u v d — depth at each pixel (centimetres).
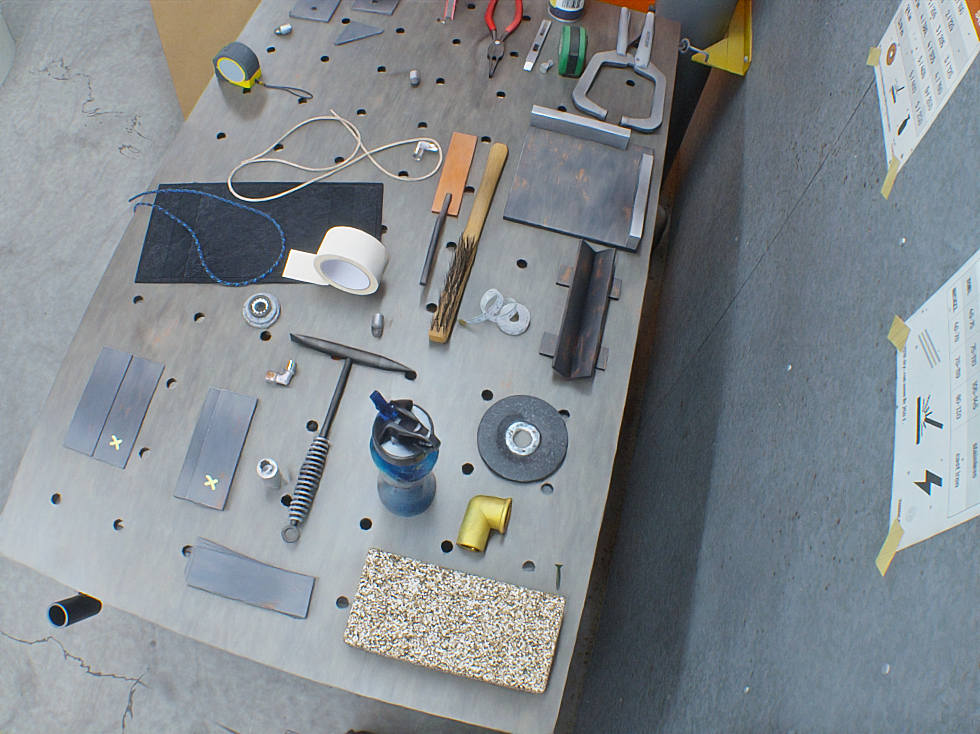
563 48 125.7
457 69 128.7
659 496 153.3
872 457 66.9
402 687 86.2
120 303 105.2
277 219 112.6
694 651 101.9
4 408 187.1
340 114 122.6
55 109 233.6
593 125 119.9
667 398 171.4
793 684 67.9
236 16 202.3
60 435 95.8
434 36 132.1
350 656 87.4
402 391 102.8
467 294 109.8
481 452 98.9
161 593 88.3
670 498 143.7
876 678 53.1
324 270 105.3
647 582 142.0
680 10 159.2
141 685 160.5
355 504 95.8
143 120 232.8
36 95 236.2
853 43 94.0
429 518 95.7
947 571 48.4
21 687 155.3
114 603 87.0
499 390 103.9
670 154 203.4
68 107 234.2
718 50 165.2
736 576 95.2
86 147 226.9
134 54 246.0
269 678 165.1
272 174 116.6
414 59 129.2
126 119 232.7
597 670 160.9
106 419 97.3
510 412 101.6
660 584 132.2
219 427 97.6
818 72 108.6
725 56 164.5
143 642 165.3
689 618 109.3
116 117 232.9
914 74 72.5
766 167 130.6
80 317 201.0
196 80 218.9
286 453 97.9
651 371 200.2
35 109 233.4
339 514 95.0
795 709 65.3
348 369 102.3
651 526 152.7
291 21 132.0
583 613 177.8
